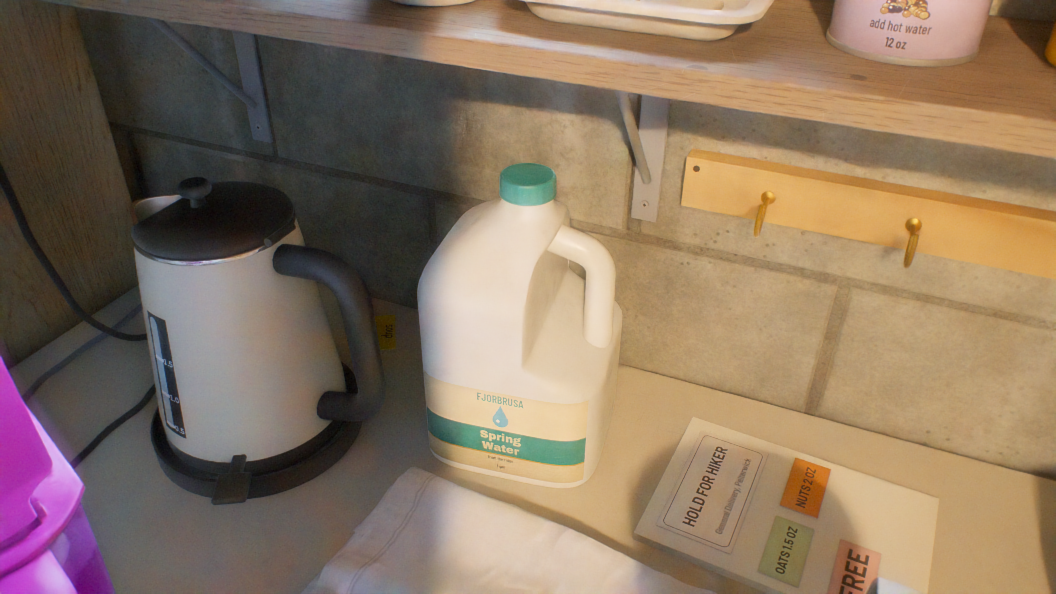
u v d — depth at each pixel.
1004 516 0.660
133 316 0.872
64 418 0.744
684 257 0.741
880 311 0.693
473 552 0.612
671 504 0.656
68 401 0.764
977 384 0.691
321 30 0.529
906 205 0.617
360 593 0.580
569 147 0.730
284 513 0.655
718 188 0.671
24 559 0.352
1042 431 0.689
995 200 0.609
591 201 0.750
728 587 0.602
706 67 0.448
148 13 0.581
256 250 0.588
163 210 0.617
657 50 0.473
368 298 0.600
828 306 0.709
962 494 0.680
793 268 0.711
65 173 0.818
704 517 0.645
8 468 0.362
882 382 0.727
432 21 0.518
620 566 0.595
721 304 0.751
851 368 0.733
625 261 0.769
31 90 0.764
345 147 0.834
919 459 0.713
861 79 0.434
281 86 0.826
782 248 0.699
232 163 0.914
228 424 0.638
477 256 0.600
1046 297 0.631
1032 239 0.593
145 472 0.690
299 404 0.659
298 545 0.629
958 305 0.669
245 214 0.608
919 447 0.725
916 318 0.683
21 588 0.342
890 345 0.706
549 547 0.608
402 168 0.819
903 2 0.439
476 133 0.762
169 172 0.964
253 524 0.646
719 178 0.666
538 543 0.611
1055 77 0.440
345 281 0.587
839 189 0.631
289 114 0.841
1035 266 0.602
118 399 0.767
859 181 0.633
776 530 0.635
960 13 0.438
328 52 0.782
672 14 0.466
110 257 0.893
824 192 0.637
